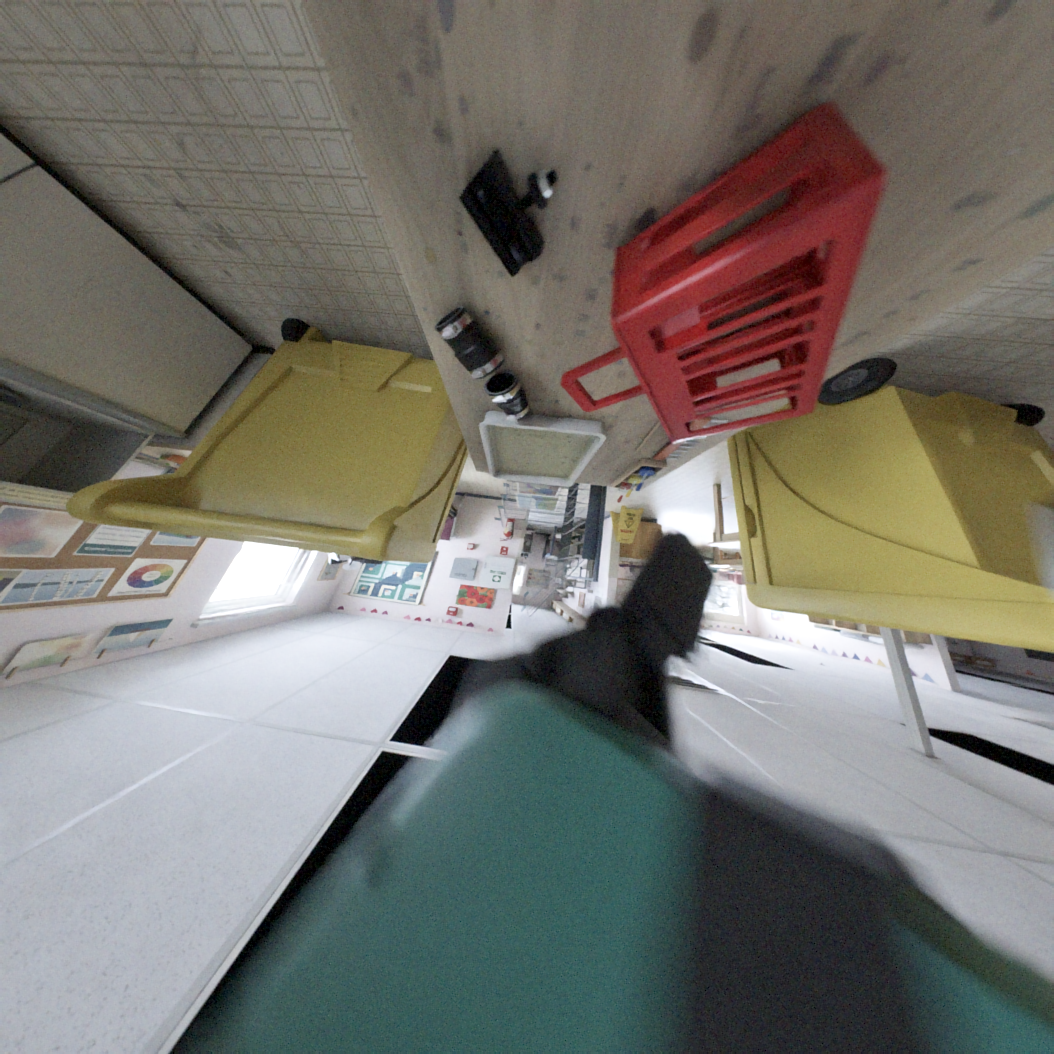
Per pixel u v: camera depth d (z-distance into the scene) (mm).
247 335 1278
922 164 218
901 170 223
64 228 739
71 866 601
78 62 562
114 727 1010
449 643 2537
